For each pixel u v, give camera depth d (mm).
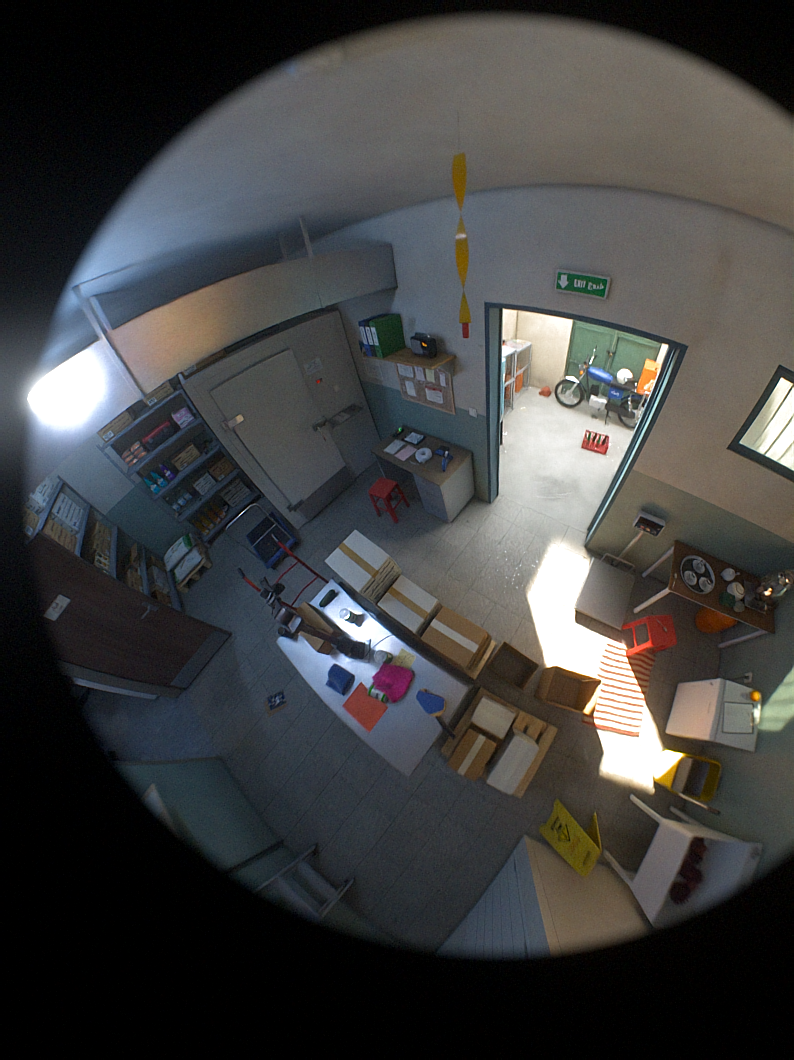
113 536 1255
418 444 2700
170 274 708
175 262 600
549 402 4806
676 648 1922
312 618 1253
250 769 1009
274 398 1940
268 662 1707
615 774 1261
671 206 668
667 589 1724
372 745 922
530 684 1816
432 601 1477
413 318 1841
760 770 700
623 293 1072
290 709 1471
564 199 859
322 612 1400
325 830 840
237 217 530
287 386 2012
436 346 1825
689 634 1995
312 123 213
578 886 520
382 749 916
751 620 1404
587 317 1259
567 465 3600
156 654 1025
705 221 637
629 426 4236
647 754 1333
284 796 946
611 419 4479
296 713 1460
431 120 310
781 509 1231
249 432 1832
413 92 199
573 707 1671
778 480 1153
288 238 1228
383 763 1317
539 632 2121
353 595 2217
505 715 1411
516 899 468
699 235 694
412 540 2751
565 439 4012
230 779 867
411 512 3010
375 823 968
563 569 2544
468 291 1480
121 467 1377
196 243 549
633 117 239
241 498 2850
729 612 1478
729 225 591
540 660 1952
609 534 2375
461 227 524
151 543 1854
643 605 2032
